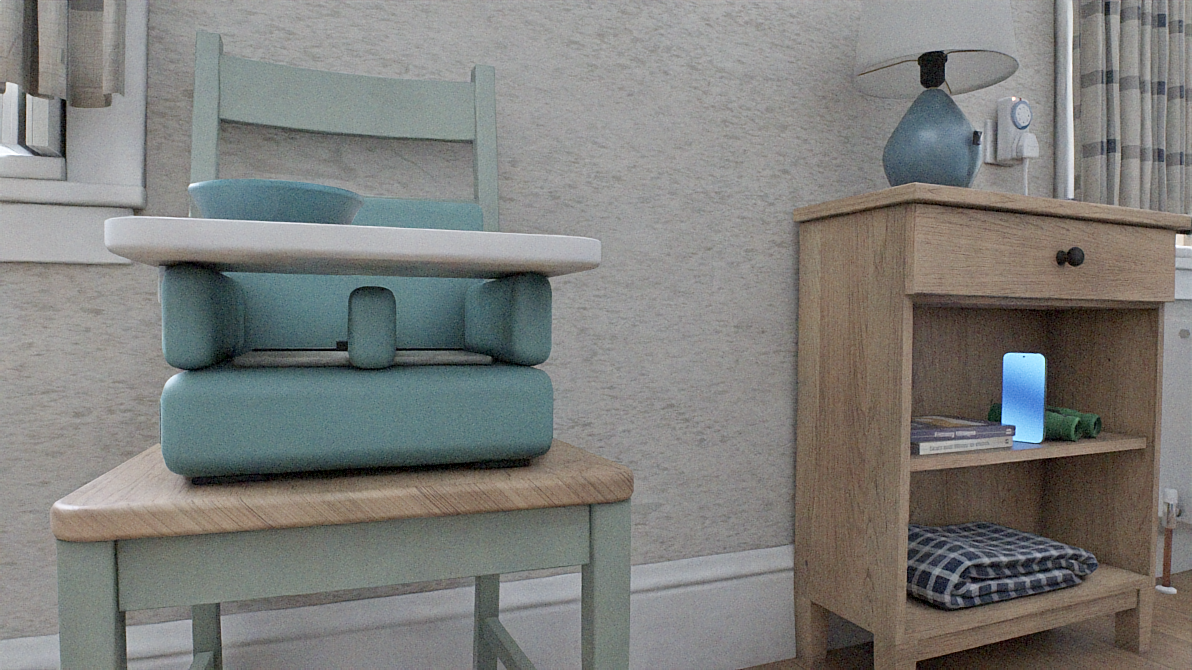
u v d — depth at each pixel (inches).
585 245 22.18
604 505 24.05
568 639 44.19
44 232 33.85
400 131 38.41
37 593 34.56
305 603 39.24
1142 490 51.17
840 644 52.09
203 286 21.05
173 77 36.27
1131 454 51.91
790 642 50.42
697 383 48.02
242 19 37.38
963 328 54.66
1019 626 45.82
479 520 22.95
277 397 21.37
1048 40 59.97
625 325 45.98
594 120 44.86
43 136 32.54
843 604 45.67
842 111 51.97
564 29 43.99
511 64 42.82
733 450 49.19
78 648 18.98
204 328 21.09
